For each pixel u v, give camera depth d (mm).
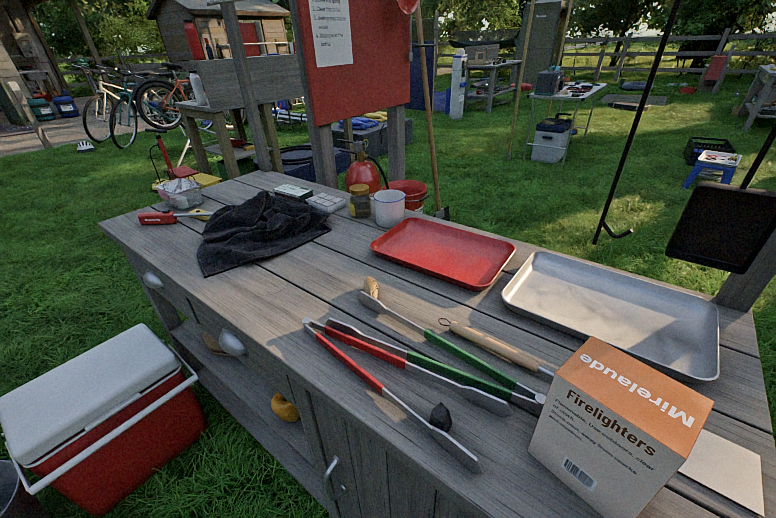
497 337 584
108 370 1042
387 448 454
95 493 1024
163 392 1093
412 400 488
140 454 1100
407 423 459
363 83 1483
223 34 10031
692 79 8838
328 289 712
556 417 362
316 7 1194
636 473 310
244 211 908
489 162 3869
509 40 9686
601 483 347
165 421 1134
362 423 468
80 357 1090
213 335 861
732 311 617
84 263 2315
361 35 1392
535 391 494
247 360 770
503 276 729
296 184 1241
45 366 1575
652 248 2183
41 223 2857
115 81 11310
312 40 1222
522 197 2905
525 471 404
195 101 2782
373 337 593
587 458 349
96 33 11418
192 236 930
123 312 1869
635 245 2225
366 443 568
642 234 2360
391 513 652
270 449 1111
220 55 2480
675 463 277
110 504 1074
